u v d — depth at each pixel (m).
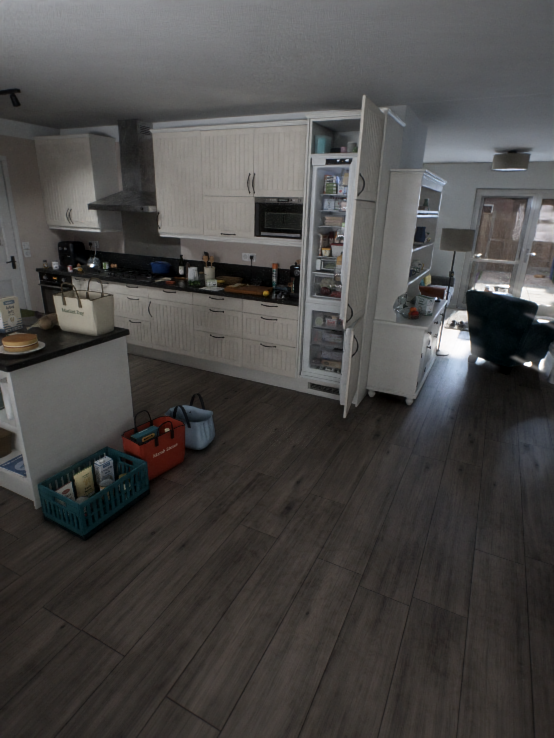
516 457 3.234
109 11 2.023
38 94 3.637
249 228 4.173
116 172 5.131
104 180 5.000
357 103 3.599
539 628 1.895
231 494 2.715
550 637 1.856
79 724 1.493
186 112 4.154
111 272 5.026
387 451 3.260
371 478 2.923
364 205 3.083
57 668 1.670
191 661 1.712
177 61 2.694
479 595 2.050
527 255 7.661
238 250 4.723
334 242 4.020
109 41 2.397
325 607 1.963
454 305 8.312
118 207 4.665
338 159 3.421
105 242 5.567
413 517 2.561
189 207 4.407
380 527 2.472
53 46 2.502
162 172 4.427
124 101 3.788
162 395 4.097
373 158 3.087
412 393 3.987
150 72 2.935
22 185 5.068
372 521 2.517
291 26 2.125
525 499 2.757
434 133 4.832
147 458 2.746
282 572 2.144
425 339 3.927
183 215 4.470
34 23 2.187
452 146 5.716
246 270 4.734
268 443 3.318
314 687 1.632
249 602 1.976
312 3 1.882
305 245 3.754
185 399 4.028
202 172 4.221
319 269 3.938
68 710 1.533
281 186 3.904
